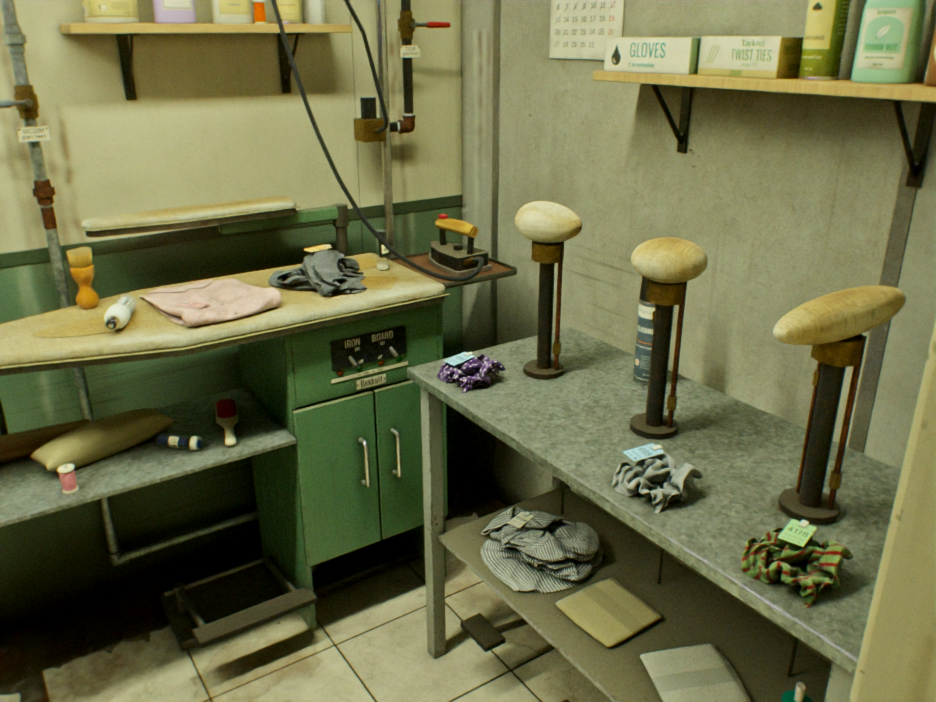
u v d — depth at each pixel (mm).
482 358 1766
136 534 2265
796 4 1466
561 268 1646
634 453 1343
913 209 1365
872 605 314
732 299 1728
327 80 2174
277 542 2189
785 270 1603
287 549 2120
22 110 1745
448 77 2378
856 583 1072
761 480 1322
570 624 1619
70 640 2106
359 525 2049
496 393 1647
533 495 2547
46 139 1776
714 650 1528
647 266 1337
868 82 1276
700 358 1840
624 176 1923
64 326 1679
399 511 2110
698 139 1716
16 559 2097
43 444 1786
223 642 2096
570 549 1745
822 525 1200
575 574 1734
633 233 1937
